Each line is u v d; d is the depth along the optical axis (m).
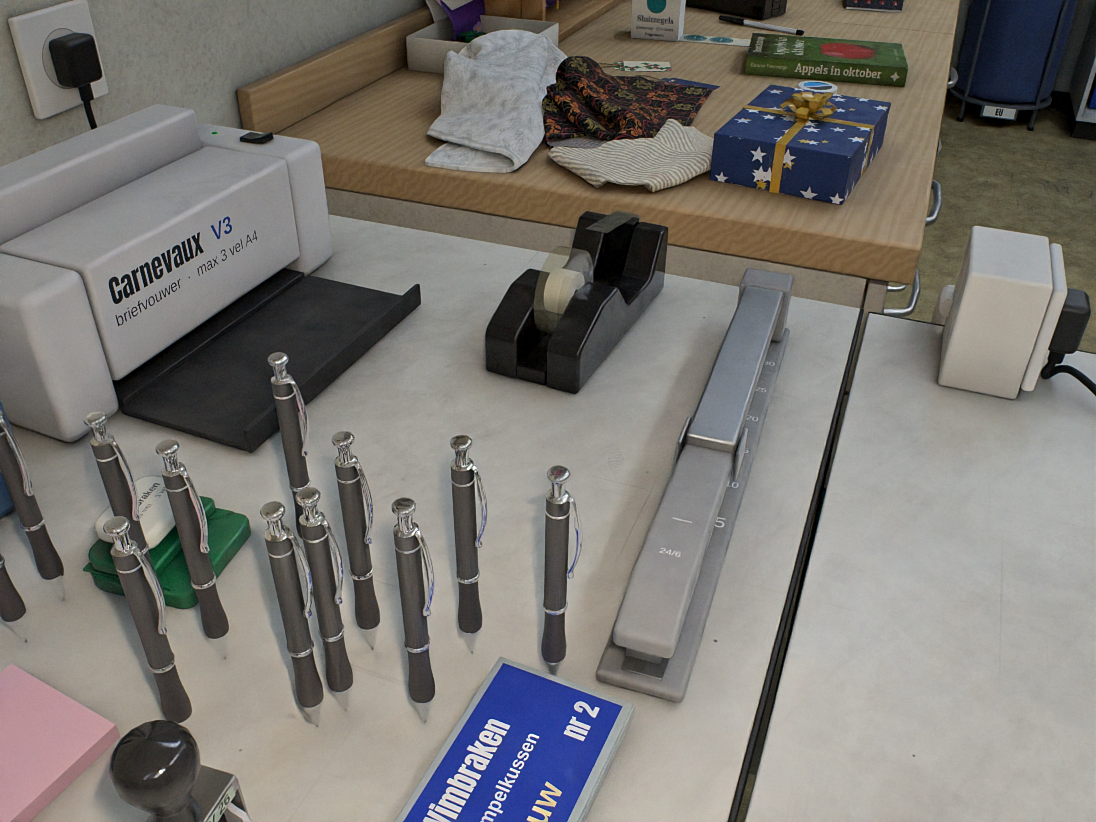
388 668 0.498
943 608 0.536
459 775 0.430
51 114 0.828
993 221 3.169
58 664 0.497
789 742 0.463
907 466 0.642
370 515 0.446
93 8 0.856
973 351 0.698
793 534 0.586
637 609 0.471
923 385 0.724
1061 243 3.034
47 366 0.611
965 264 0.714
